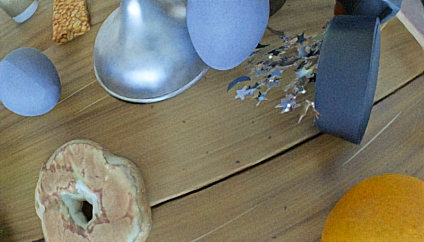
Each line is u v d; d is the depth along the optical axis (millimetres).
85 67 218
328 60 122
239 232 151
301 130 180
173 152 178
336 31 123
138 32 172
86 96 203
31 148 183
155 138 183
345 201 114
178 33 181
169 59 179
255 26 155
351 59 113
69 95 205
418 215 76
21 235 148
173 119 189
